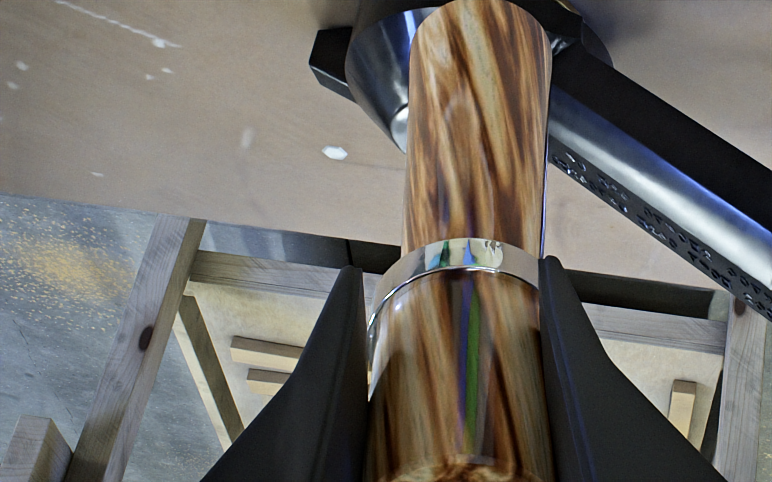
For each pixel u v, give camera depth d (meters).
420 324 0.216
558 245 0.532
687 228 0.367
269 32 0.452
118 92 0.492
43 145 0.527
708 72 0.437
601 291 2.227
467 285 0.221
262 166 0.517
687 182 0.365
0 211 2.293
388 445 0.198
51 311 2.565
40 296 2.522
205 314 2.067
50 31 0.468
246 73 0.472
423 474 0.193
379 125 0.423
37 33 0.470
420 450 0.194
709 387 2.028
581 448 0.174
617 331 1.962
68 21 0.463
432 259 0.226
